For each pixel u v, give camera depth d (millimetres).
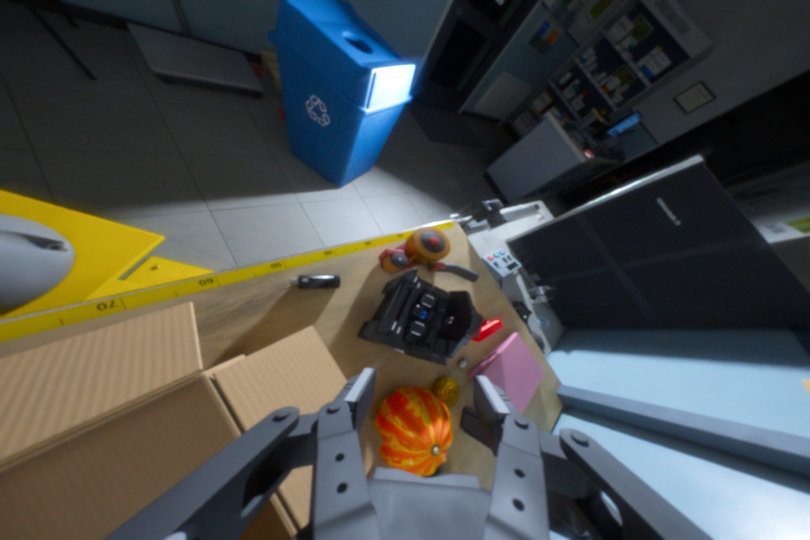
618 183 3881
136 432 231
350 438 64
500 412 88
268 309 337
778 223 1138
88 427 138
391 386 381
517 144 2211
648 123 2750
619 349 706
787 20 1929
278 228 1208
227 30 1388
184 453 241
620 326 827
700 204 545
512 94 3021
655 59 2387
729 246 536
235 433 168
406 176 1943
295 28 801
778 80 2057
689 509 318
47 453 203
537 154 2110
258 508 63
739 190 2694
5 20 980
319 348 265
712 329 629
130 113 1076
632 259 689
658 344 658
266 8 1365
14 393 145
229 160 1224
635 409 448
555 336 904
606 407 484
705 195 534
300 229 1267
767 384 434
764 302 531
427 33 1888
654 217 615
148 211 960
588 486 67
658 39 2446
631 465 396
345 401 91
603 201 681
